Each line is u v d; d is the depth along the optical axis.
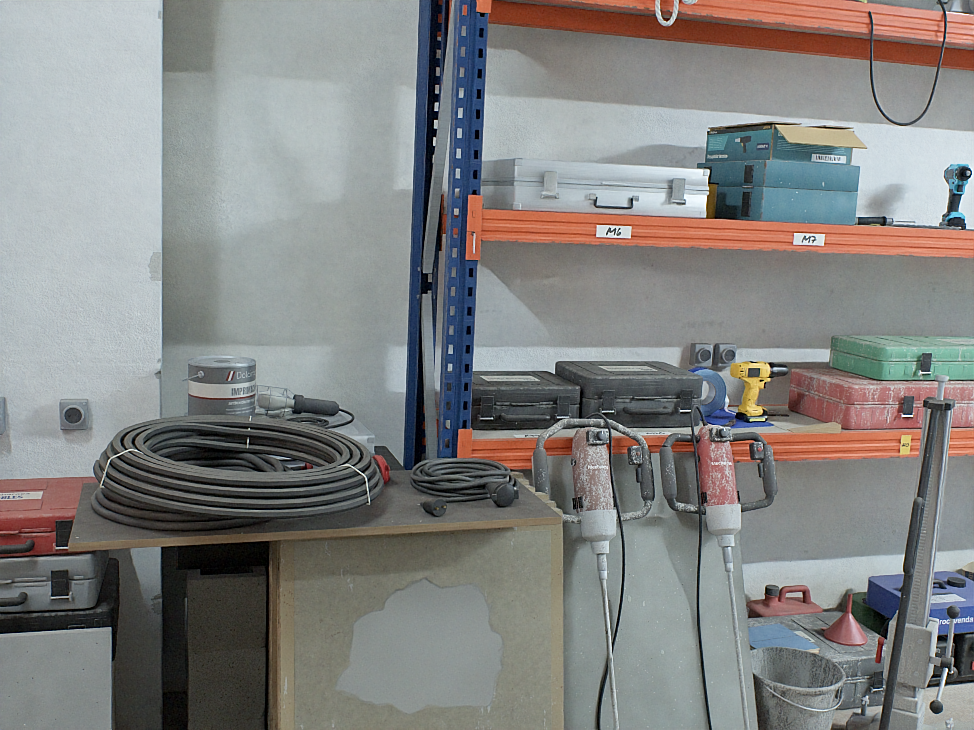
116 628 2.466
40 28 2.517
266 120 3.051
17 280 2.590
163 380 3.085
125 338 2.683
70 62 2.547
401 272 3.232
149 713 2.852
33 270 2.597
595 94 3.316
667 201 2.888
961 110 3.699
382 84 3.127
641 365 3.277
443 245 3.256
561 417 3.001
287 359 3.177
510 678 2.432
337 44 3.073
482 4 2.639
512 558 2.438
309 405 2.962
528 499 2.467
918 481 2.926
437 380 3.319
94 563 2.326
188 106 2.986
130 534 2.113
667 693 2.841
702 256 3.507
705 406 3.287
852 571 3.879
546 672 2.457
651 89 3.365
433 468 2.596
